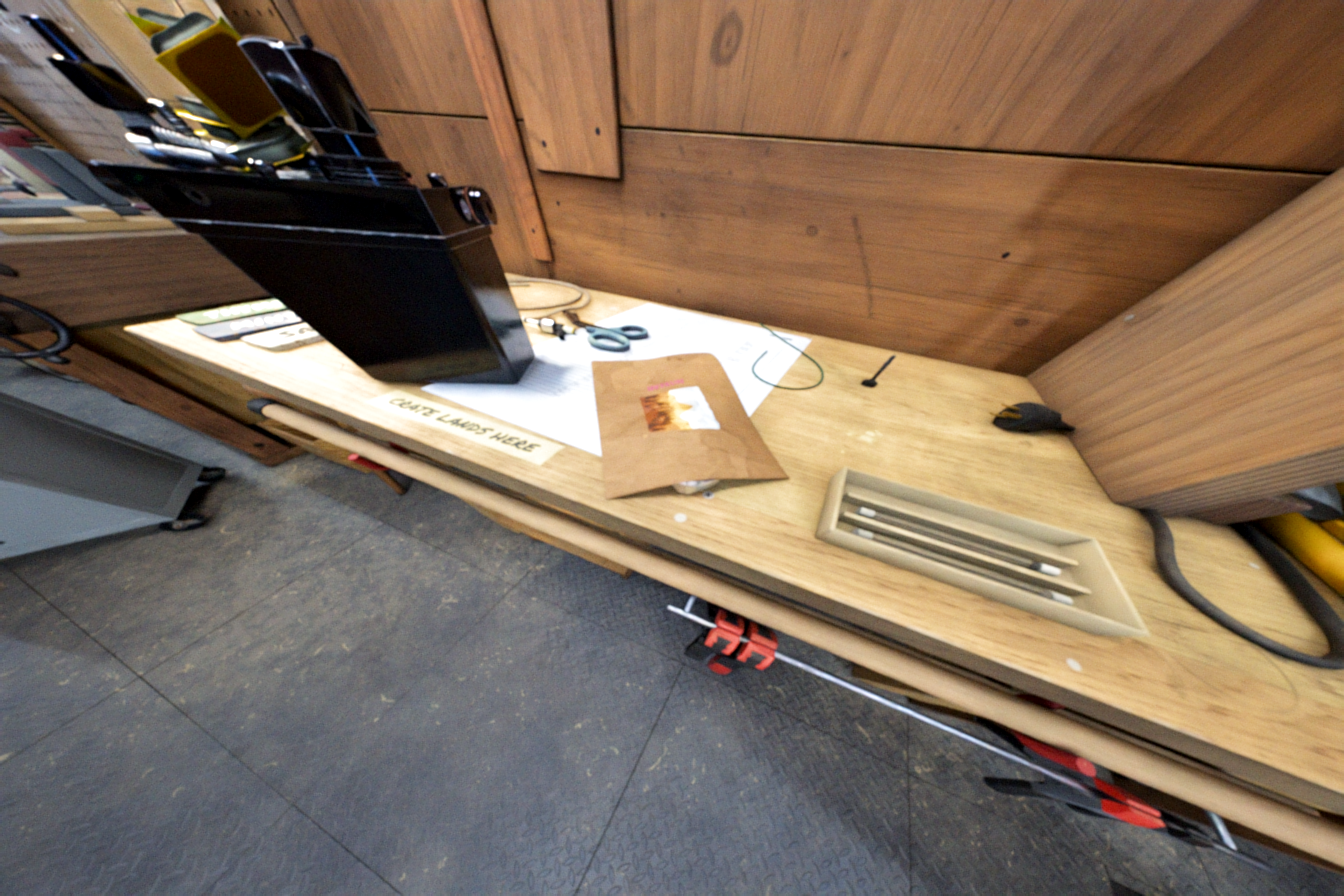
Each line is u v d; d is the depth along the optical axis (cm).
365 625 81.1
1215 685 14.6
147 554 90.3
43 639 74.0
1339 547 19.5
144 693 68.3
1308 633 16.8
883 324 41.0
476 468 23.0
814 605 18.8
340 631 79.7
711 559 19.0
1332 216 20.6
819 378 35.1
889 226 32.9
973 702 20.8
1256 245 23.7
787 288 41.8
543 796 61.5
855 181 31.1
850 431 27.8
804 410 29.9
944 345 40.3
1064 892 57.5
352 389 26.9
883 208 31.9
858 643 22.8
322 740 65.0
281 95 14.1
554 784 62.8
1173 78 21.3
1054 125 24.4
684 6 26.3
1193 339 24.2
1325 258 19.8
